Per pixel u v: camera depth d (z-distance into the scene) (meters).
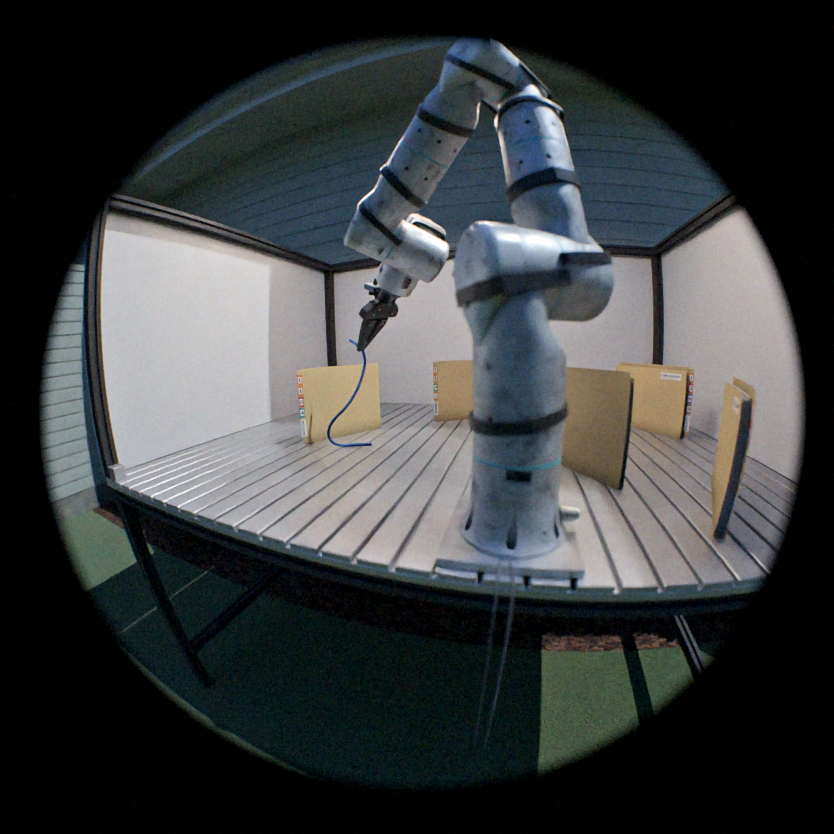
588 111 1.305
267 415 1.339
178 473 0.717
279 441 1.029
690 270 0.967
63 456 1.764
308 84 1.286
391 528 0.500
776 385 0.559
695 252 0.905
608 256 0.366
